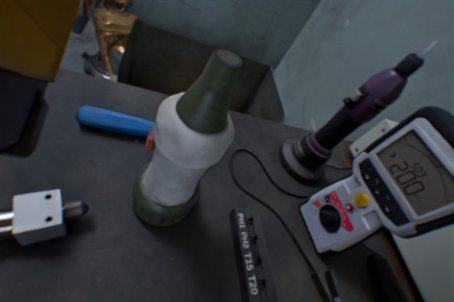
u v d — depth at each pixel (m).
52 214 0.213
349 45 0.663
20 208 0.206
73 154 0.287
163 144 0.180
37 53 0.061
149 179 0.238
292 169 0.413
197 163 0.187
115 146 0.316
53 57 0.077
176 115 0.174
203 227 0.300
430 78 0.458
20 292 0.201
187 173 0.206
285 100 0.911
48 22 0.059
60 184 0.262
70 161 0.280
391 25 0.555
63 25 0.074
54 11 0.061
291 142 0.450
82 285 0.220
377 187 0.271
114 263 0.240
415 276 0.375
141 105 0.375
